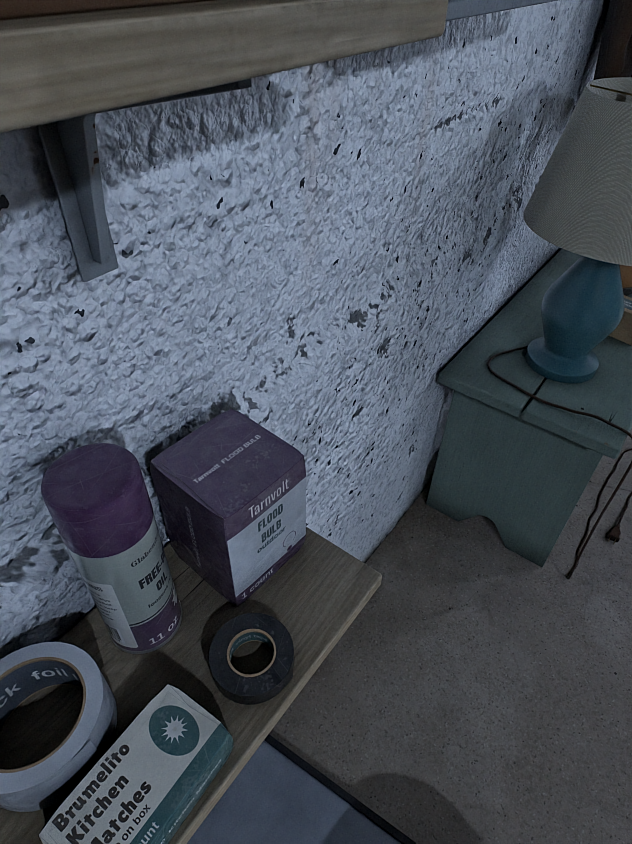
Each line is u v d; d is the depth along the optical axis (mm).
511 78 795
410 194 703
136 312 422
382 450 1032
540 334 1194
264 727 441
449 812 922
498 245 1063
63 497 354
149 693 457
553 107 1005
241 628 481
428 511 1394
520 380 1070
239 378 571
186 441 488
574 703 1058
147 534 401
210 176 422
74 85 132
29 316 352
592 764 982
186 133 387
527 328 1210
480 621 1177
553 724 1029
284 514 497
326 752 983
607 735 1018
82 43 130
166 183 391
